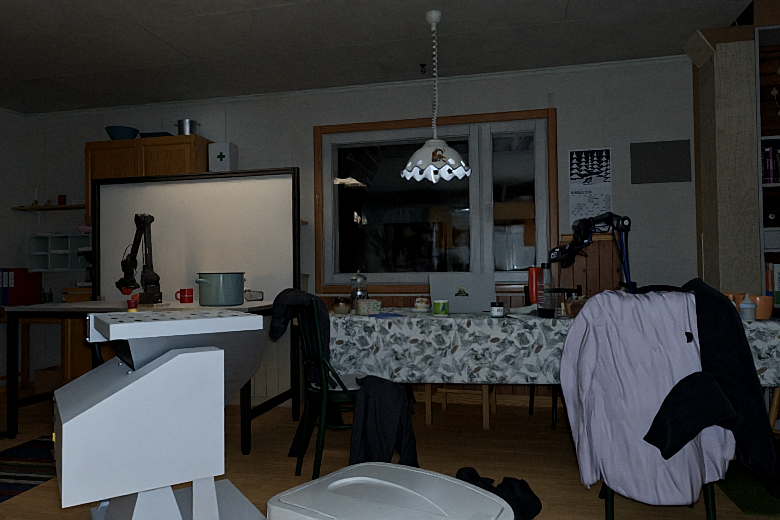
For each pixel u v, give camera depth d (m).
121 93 4.564
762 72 3.696
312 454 3.077
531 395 3.826
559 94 4.102
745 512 2.283
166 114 4.829
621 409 2.036
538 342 2.661
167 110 4.827
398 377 2.845
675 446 1.905
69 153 5.041
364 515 0.903
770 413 2.788
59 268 4.755
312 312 2.447
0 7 3.090
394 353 2.852
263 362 4.165
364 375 2.783
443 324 2.784
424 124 4.307
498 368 2.710
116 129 4.632
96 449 1.516
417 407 4.095
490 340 2.722
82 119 5.017
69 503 1.479
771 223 3.508
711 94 3.532
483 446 3.175
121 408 1.551
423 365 2.811
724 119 3.457
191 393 1.651
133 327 1.680
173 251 4.071
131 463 1.561
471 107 4.243
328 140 4.470
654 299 2.019
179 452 1.629
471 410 3.987
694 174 3.890
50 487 2.667
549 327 2.647
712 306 1.934
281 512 0.954
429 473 1.089
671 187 3.921
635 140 3.980
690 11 3.249
